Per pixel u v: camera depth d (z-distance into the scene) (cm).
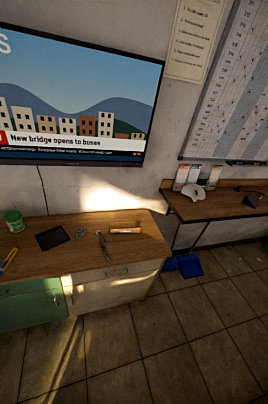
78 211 115.8
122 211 123.9
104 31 61.9
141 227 114.1
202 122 94.7
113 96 65.1
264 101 96.3
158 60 61.5
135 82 64.0
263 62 82.2
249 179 140.1
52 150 72.3
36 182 93.7
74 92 61.0
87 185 103.9
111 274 99.6
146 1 59.8
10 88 55.8
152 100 69.7
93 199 112.3
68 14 57.0
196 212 103.6
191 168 114.0
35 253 87.1
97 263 88.2
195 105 88.9
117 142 77.6
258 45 76.8
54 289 93.4
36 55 52.4
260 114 101.3
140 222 117.8
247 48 76.4
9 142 66.0
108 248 96.6
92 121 69.0
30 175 90.2
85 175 98.9
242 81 85.6
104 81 61.2
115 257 92.7
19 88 56.4
